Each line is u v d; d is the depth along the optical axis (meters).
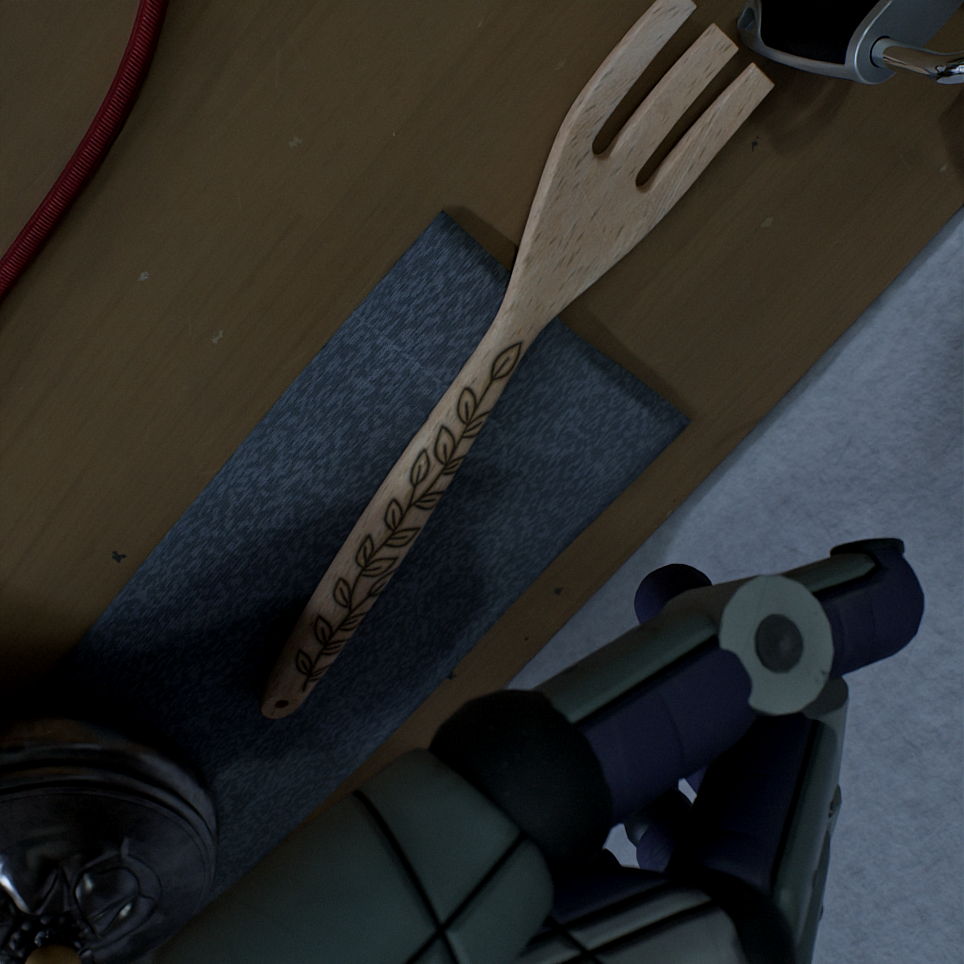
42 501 0.301
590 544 0.410
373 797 0.095
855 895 0.309
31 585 0.316
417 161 0.287
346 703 0.402
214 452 0.316
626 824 0.171
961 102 0.354
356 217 0.290
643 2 0.285
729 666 0.107
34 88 0.236
